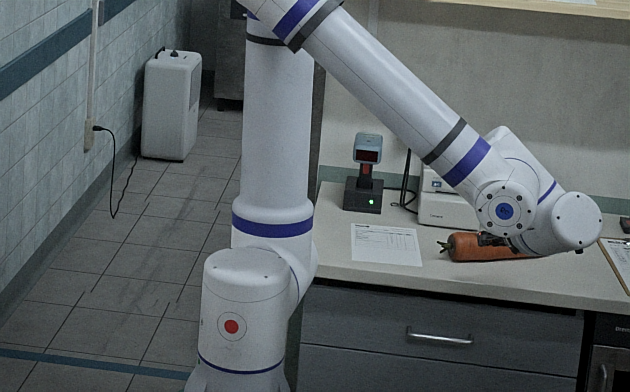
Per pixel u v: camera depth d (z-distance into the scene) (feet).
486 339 8.016
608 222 9.220
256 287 6.707
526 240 7.076
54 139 13.848
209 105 21.139
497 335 8.002
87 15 14.527
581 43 9.225
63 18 13.731
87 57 14.975
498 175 6.442
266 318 6.771
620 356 7.927
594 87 9.274
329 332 8.141
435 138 6.466
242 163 7.349
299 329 9.894
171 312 12.976
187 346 12.240
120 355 11.946
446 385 8.109
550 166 9.427
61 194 14.386
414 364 8.109
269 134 7.164
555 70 9.286
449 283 7.907
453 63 9.371
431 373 8.106
